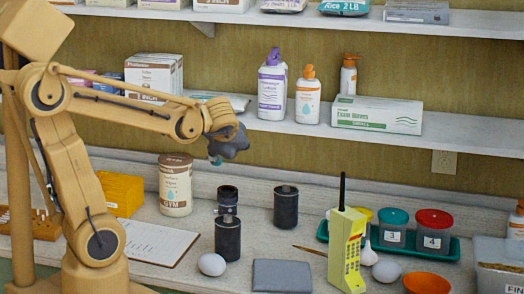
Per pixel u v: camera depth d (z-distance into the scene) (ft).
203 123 5.688
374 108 7.179
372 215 7.593
